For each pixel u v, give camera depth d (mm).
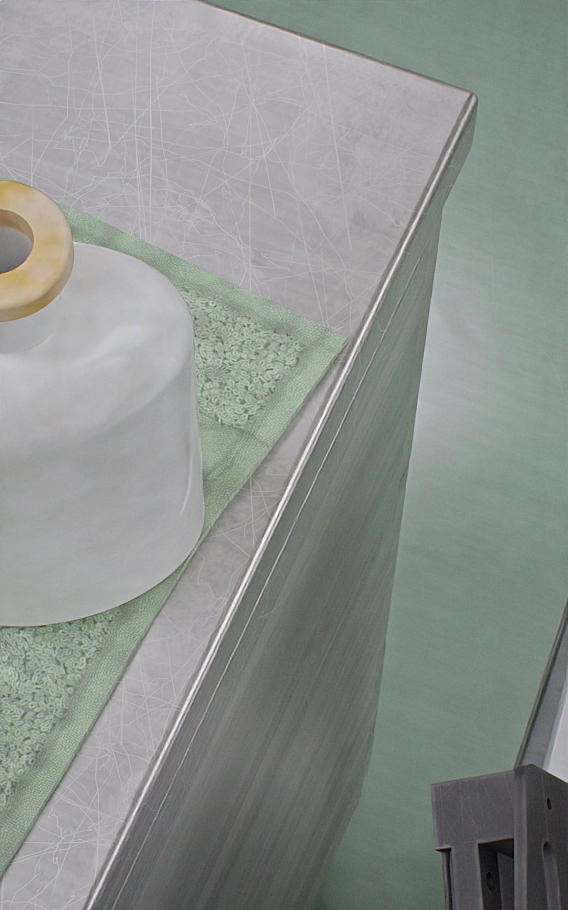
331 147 846
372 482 983
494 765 1641
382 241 832
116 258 654
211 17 867
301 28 1866
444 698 1659
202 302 818
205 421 802
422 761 1642
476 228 1799
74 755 761
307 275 827
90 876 747
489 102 1841
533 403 1744
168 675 772
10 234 619
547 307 1774
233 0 1876
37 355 633
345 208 837
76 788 758
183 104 853
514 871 530
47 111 852
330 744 1226
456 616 1682
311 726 1114
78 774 760
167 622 779
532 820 539
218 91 855
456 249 1792
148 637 777
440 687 1662
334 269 828
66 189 840
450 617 1681
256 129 849
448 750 1645
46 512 688
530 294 1778
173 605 781
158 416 669
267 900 1227
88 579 742
